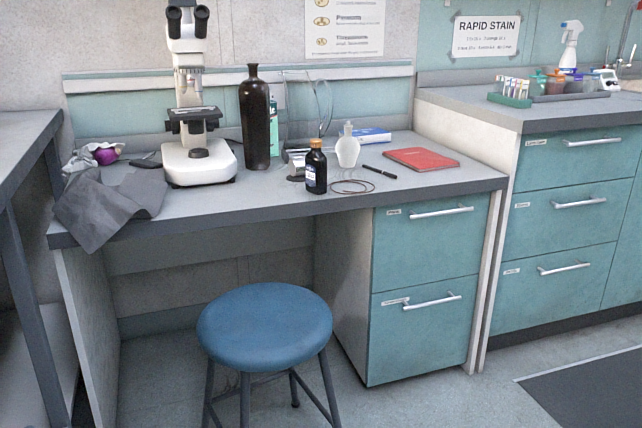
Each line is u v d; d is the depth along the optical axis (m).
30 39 1.427
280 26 1.638
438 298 1.543
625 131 1.531
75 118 1.543
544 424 1.501
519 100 1.482
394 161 1.532
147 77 1.550
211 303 1.228
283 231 1.900
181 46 1.220
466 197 1.427
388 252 1.411
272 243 1.905
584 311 1.805
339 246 1.673
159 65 1.564
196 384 1.663
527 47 1.975
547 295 1.705
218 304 1.216
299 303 1.218
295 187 1.315
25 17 1.403
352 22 1.708
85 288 1.313
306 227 1.926
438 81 1.882
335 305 1.803
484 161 1.528
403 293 1.488
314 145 1.218
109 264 1.727
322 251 1.873
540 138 1.433
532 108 1.496
